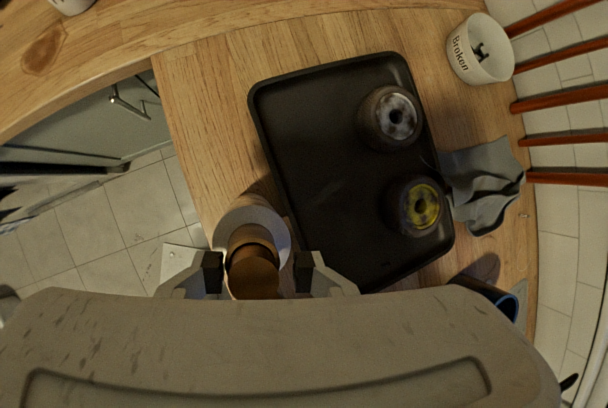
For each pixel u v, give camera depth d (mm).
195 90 286
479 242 406
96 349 59
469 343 76
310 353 72
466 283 364
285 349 72
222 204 305
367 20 327
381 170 347
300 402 59
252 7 290
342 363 69
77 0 208
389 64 334
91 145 585
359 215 345
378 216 352
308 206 328
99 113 438
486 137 392
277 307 89
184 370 61
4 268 898
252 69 299
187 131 288
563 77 300
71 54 239
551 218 410
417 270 353
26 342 50
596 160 289
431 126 363
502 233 420
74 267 1021
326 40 316
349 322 85
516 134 413
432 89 359
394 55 318
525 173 419
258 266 112
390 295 100
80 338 60
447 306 93
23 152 379
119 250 1077
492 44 356
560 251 401
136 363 59
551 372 53
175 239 1137
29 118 241
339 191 336
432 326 84
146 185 1087
